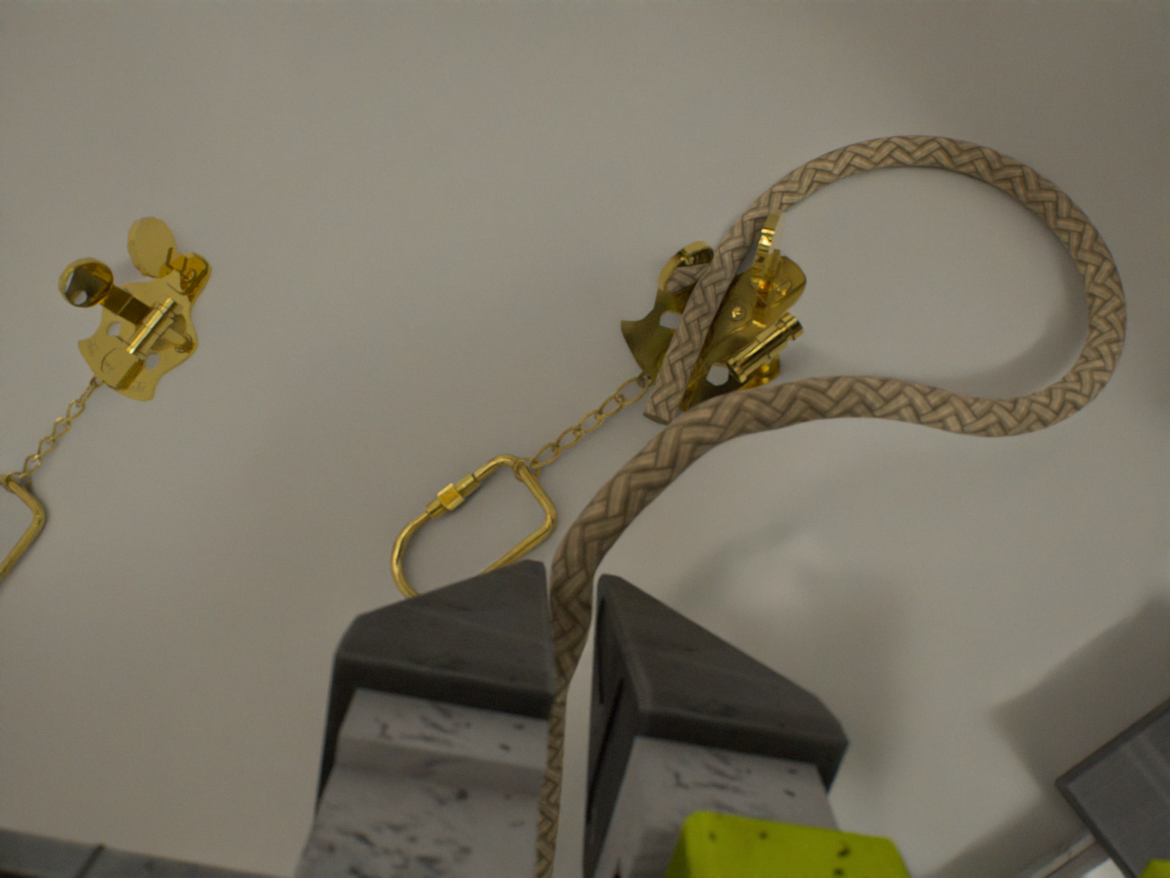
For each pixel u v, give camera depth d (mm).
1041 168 219
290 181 269
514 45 265
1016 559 194
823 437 211
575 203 245
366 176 263
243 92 284
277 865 210
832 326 219
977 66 231
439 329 243
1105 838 154
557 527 219
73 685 236
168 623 235
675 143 243
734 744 98
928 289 216
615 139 248
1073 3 230
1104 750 159
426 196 256
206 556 238
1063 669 186
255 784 217
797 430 213
